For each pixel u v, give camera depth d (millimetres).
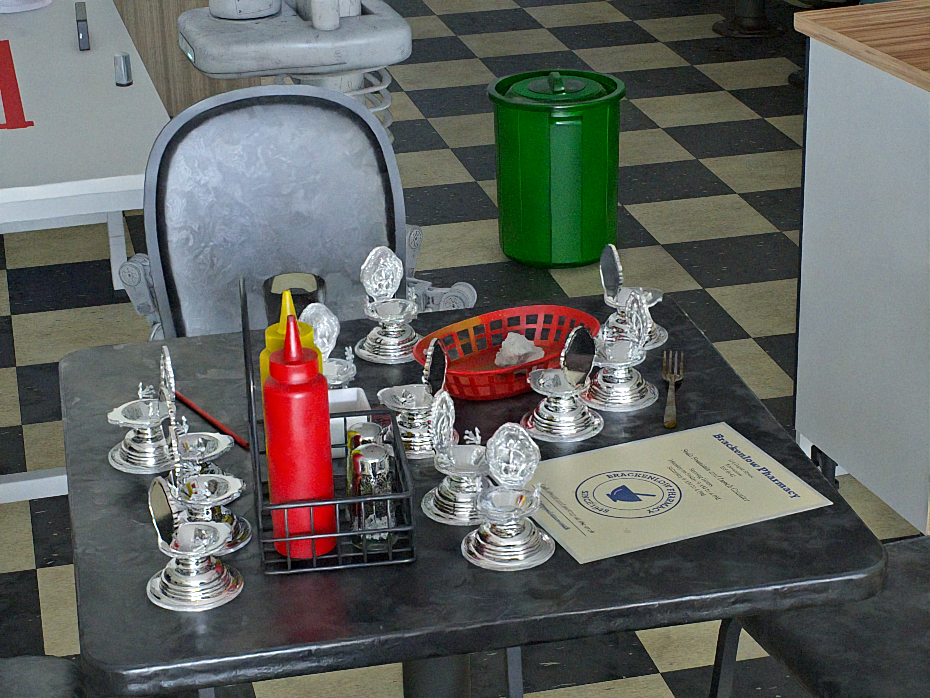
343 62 3764
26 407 4163
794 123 5835
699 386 2333
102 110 3545
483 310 2564
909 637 2362
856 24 3408
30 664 2356
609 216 4816
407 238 4330
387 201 2970
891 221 3294
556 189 4720
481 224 5113
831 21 3431
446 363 2199
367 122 2954
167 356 2156
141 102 3585
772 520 2030
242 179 2906
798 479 2108
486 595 1908
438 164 5572
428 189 5378
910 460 3355
